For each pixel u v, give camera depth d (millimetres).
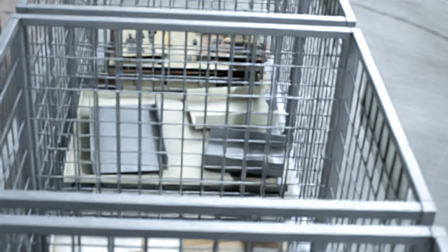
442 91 2213
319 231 730
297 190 1630
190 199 761
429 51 2440
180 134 1542
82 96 1643
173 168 1440
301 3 1648
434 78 2280
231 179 1403
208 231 723
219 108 1608
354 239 734
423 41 2503
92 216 1438
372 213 768
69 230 718
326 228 734
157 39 1869
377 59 2365
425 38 2524
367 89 1069
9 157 1105
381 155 968
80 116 1578
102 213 1420
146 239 736
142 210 757
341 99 1190
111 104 1626
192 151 1493
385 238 735
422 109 2114
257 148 1487
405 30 2569
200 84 1828
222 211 761
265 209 761
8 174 1738
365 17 2641
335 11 1314
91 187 1455
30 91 1212
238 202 761
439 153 1927
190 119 1594
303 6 1608
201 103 1621
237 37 1949
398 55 2399
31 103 1223
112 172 1391
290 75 1752
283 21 1163
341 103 1193
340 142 1231
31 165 1237
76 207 753
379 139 984
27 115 1188
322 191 1332
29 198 746
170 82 1827
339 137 1226
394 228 740
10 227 714
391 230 737
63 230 718
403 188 878
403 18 2657
